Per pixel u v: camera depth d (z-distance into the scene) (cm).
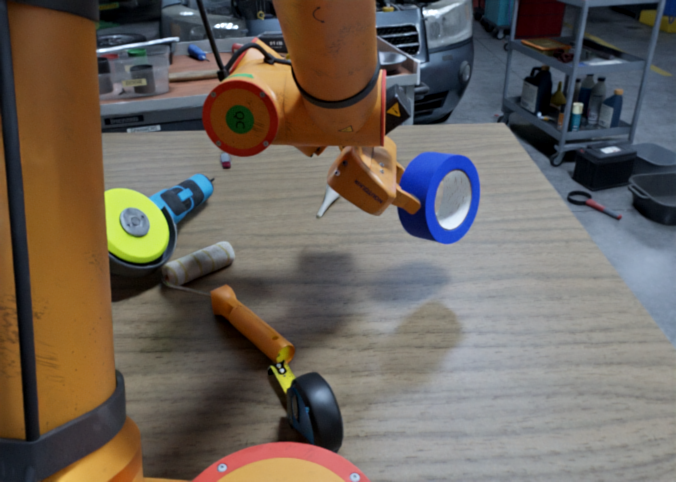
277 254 94.3
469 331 76.3
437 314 79.6
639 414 63.4
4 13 24.2
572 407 64.5
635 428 61.7
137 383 69.9
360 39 44.9
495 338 74.9
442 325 77.5
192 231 101.8
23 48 25.7
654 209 276.3
